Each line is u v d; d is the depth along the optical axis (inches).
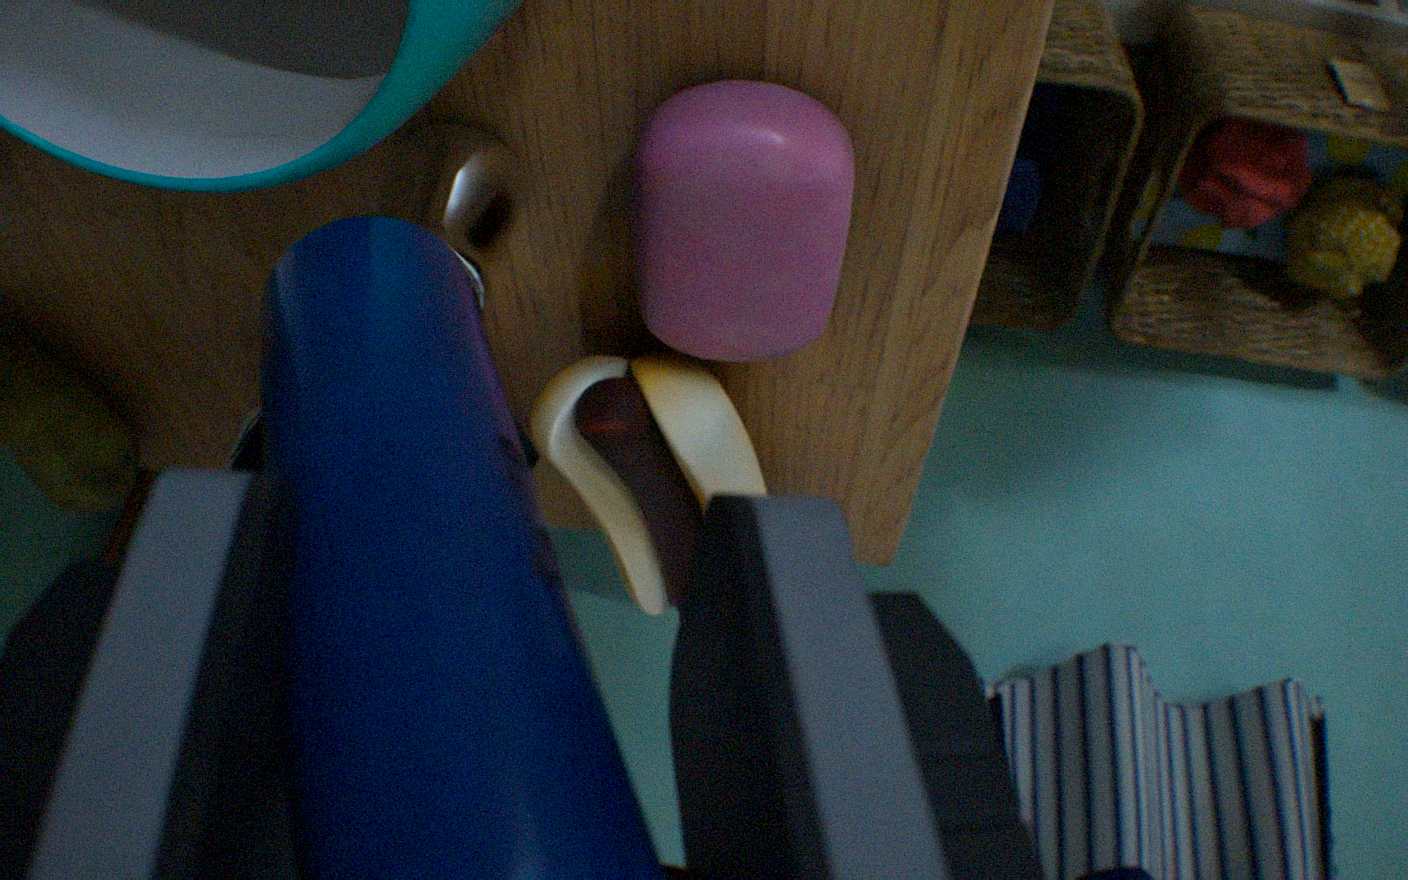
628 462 12.84
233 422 16.99
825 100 10.20
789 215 10.00
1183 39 31.81
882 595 2.35
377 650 2.03
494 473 2.54
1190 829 29.21
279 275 3.21
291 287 3.09
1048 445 38.54
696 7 9.52
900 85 9.90
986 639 34.19
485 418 2.72
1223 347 37.58
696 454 12.41
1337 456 38.06
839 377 13.76
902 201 11.13
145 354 15.69
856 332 12.99
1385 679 32.67
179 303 14.46
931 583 35.42
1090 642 34.01
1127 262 35.63
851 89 10.04
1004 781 2.00
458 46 5.50
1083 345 41.27
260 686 1.98
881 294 12.37
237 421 16.94
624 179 11.47
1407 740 31.33
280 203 12.47
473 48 5.86
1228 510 36.79
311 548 2.30
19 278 14.48
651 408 12.17
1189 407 39.48
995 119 10.04
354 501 2.34
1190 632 34.08
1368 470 37.66
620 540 14.90
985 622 34.55
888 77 9.85
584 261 12.65
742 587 2.09
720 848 2.14
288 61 7.06
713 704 2.29
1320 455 38.10
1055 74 29.21
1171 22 33.11
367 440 2.48
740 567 2.13
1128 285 35.48
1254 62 30.60
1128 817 26.97
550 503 17.57
